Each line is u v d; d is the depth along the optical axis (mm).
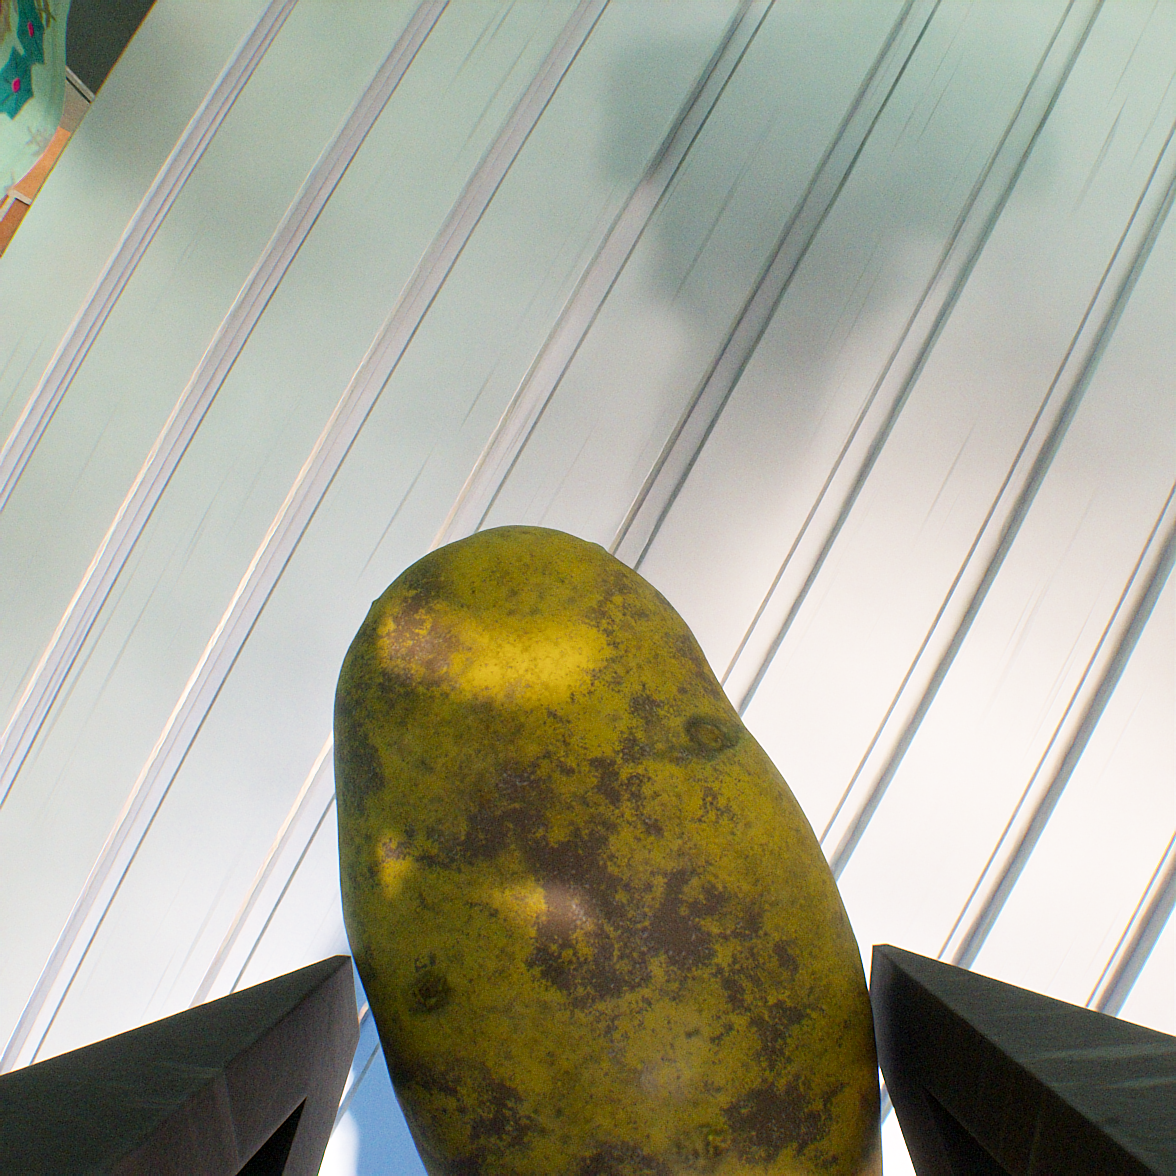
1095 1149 86
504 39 467
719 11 463
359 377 460
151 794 463
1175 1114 86
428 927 123
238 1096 106
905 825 434
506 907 120
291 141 469
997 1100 104
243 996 122
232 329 470
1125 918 426
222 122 471
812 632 442
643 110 461
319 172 470
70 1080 97
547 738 123
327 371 460
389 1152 435
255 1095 110
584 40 466
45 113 465
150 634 456
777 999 121
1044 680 435
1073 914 428
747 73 460
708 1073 118
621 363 454
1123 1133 84
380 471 456
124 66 476
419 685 127
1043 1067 98
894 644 439
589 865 120
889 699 438
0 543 462
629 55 464
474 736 124
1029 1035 106
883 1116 426
